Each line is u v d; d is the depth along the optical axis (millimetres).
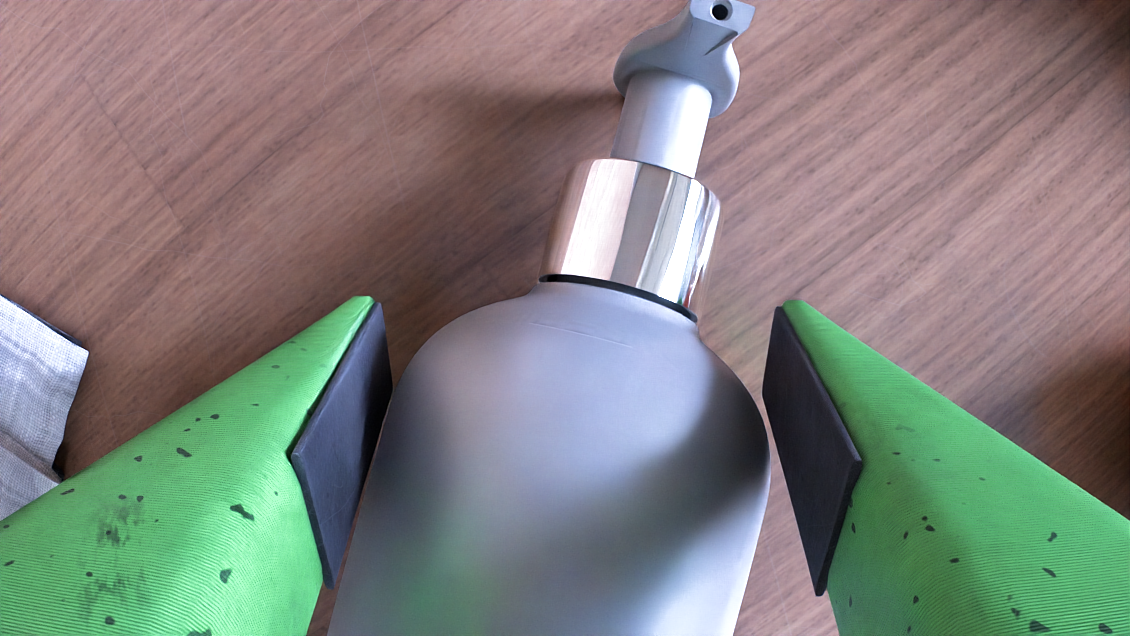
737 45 144
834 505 86
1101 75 144
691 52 119
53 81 144
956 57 144
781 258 150
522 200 148
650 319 112
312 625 161
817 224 149
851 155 147
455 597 93
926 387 92
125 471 76
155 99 145
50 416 149
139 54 144
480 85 145
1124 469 157
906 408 87
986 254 150
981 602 60
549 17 143
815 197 148
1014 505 70
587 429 95
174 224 149
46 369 148
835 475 86
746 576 109
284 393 91
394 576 98
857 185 148
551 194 148
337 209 149
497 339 104
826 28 143
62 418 150
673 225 117
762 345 152
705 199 120
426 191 148
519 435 95
